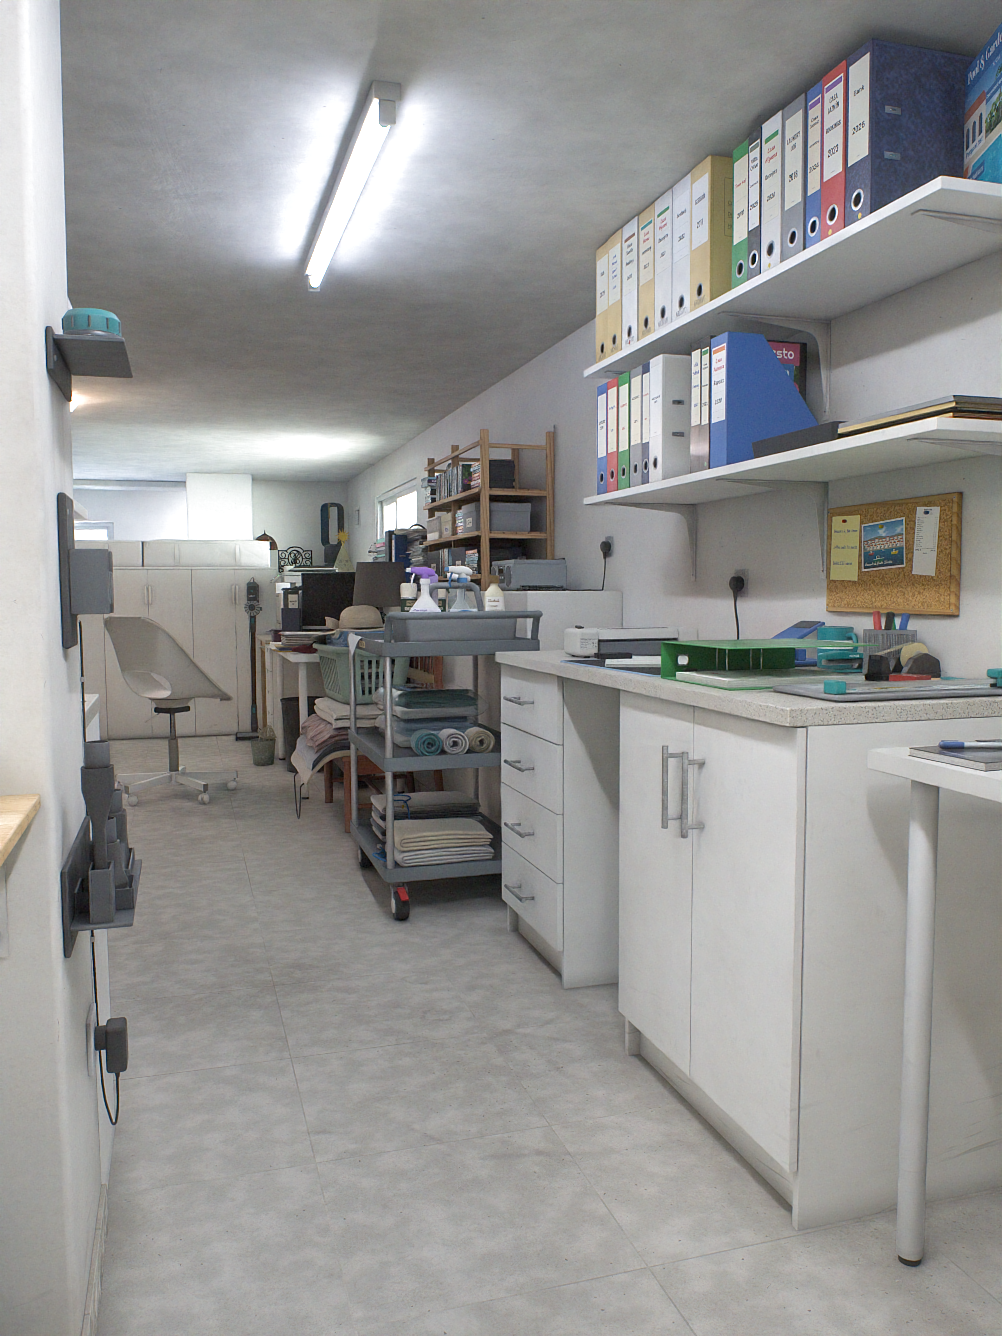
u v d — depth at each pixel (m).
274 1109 2.110
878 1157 1.733
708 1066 1.941
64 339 1.321
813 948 1.665
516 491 4.300
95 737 1.890
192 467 8.473
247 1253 1.646
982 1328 1.464
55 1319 1.326
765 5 1.791
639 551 3.566
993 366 1.990
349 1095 2.169
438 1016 2.573
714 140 2.339
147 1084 2.218
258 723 7.689
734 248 2.327
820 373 2.531
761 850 1.741
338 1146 1.968
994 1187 1.812
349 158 2.348
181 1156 1.932
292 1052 2.373
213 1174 1.872
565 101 2.149
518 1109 2.107
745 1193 1.806
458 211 2.778
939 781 1.442
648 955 2.185
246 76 2.034
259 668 7.662
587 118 2.228
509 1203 1.781
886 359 2.293
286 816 4.874
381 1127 2.038
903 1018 1.727
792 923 1.657
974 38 1.896
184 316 3.820
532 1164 1.903
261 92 2.101
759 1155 1.865
